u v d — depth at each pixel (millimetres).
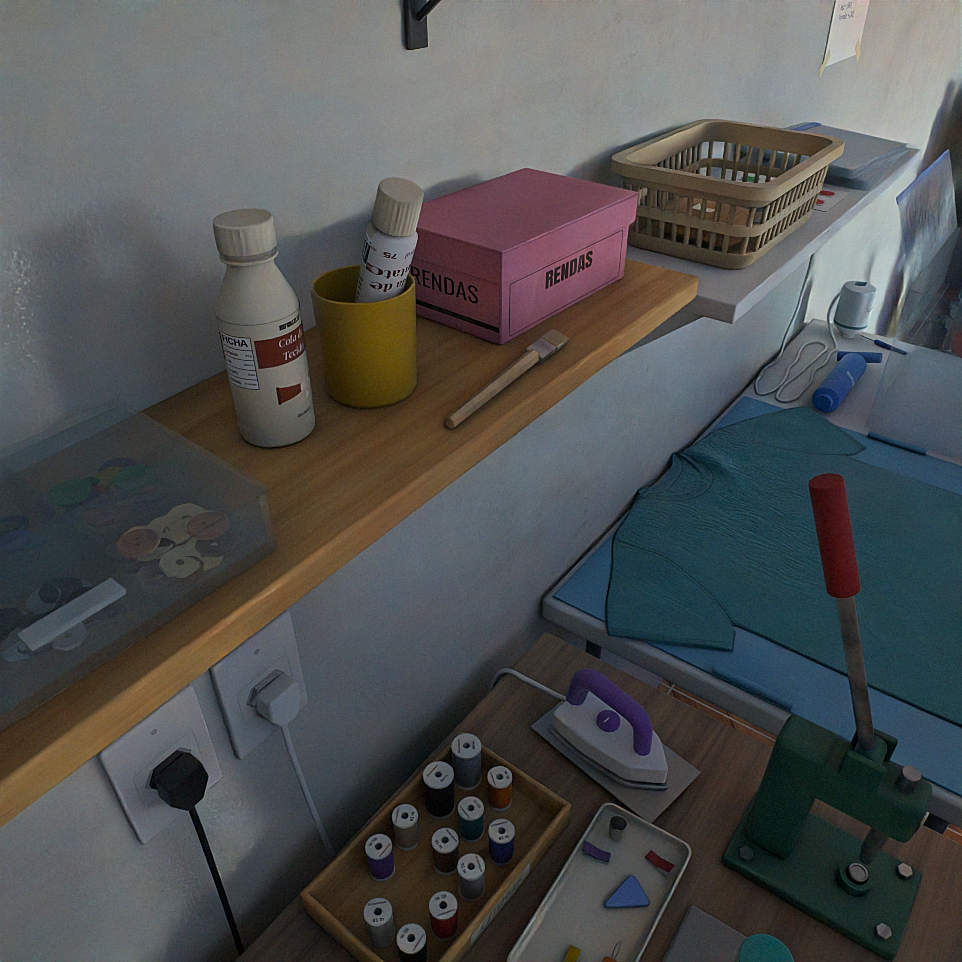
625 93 844
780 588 1122
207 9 445
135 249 463
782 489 1307
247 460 456
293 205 545
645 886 779
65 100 401
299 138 529
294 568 383
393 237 437
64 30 389
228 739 689
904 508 1252
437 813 828
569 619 1107
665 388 1250
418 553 834
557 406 972
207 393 517
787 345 1749
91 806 586
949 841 813
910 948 728
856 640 631
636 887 772
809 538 1208
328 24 514
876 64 1595
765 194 747
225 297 418
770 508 1267
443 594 907
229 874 760
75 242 432
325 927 740
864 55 1505
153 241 470
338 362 483
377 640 829
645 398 1197
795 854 791
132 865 645
